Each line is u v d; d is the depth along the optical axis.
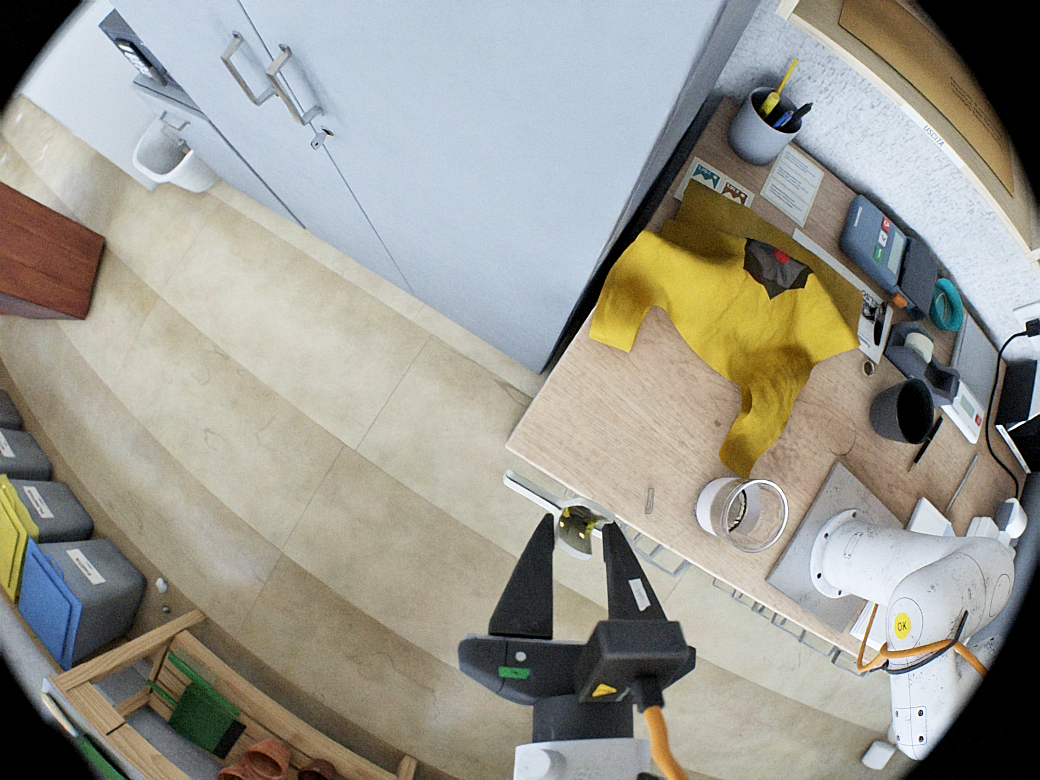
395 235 0.887
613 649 0.197
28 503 1.127
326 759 1.146
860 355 0.601
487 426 1.456
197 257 1.527
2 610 0.917
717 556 0.577
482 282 0.846
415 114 0.412
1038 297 0.428
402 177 0.587
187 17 0.387
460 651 0.268
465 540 1.423
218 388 1.478
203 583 1.410
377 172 0.618
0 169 1.647
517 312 0.896
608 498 0.588
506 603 0.293
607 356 0.605
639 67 0.222
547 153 0.362
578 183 0.379
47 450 1.462
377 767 1.200
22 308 1.276
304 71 0.425
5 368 1.505
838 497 0.571
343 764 1.144
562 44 0.236
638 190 0.385
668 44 0.194
